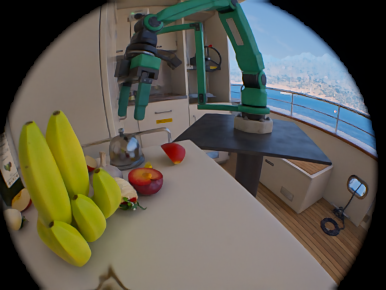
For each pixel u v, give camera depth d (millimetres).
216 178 302
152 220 219
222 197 255
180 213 230
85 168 131
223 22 400
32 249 147
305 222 1236
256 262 152
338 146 1179
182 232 200
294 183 1345
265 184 1772
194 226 208
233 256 164
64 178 115
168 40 1456
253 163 701
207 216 222
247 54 474
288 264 140
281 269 137
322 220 1187
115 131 495
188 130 664
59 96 362
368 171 847
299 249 154
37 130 69
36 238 167
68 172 112
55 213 97
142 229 205
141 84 268
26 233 170
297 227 1209
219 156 2142
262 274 137
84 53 329
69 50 301
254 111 585
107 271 146
